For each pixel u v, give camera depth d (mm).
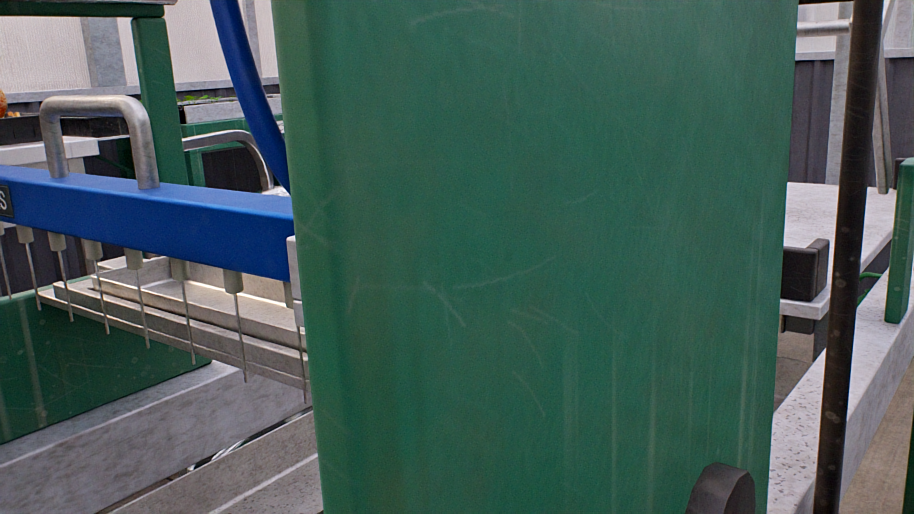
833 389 370
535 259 161
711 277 249
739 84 248
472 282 144
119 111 280
